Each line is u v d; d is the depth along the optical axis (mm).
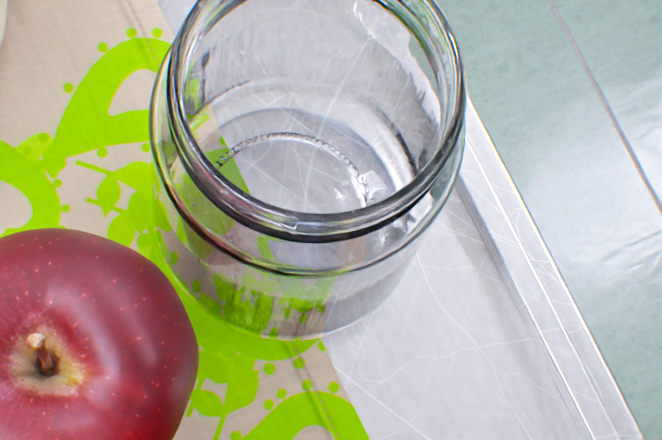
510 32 1394
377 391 520
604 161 1374
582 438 520
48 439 424
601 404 510
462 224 533
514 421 520
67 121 532
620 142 1379
